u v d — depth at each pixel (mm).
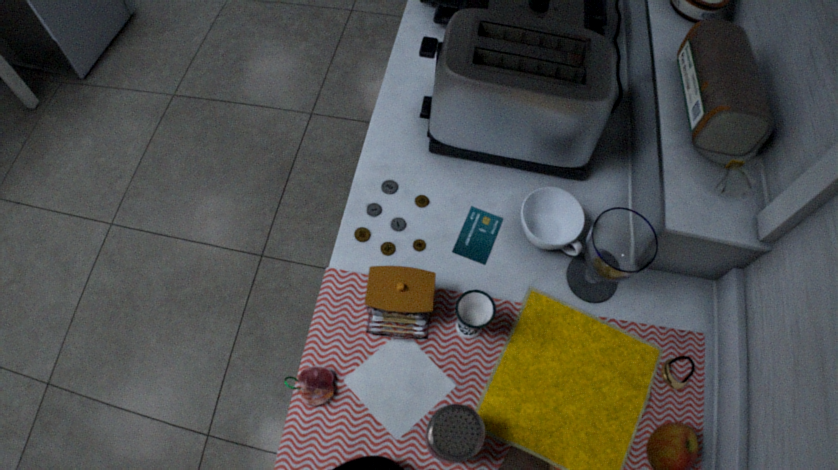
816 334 543
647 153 809
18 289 1648
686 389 721
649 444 655
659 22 859
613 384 719
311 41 2174
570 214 803
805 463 509
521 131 777
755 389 646
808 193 572
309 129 1971
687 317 771
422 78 956
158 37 2182
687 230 679
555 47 782
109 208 1801
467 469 670
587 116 724
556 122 745
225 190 1847
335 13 2254
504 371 728
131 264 1710
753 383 654
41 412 1471
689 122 736
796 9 667
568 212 805
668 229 682
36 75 2084
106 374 1542
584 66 731
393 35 2200
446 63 724
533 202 807
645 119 841
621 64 995
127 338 1598
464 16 767
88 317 1620
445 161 878
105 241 1744
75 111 1995
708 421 701
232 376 1565
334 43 2171
